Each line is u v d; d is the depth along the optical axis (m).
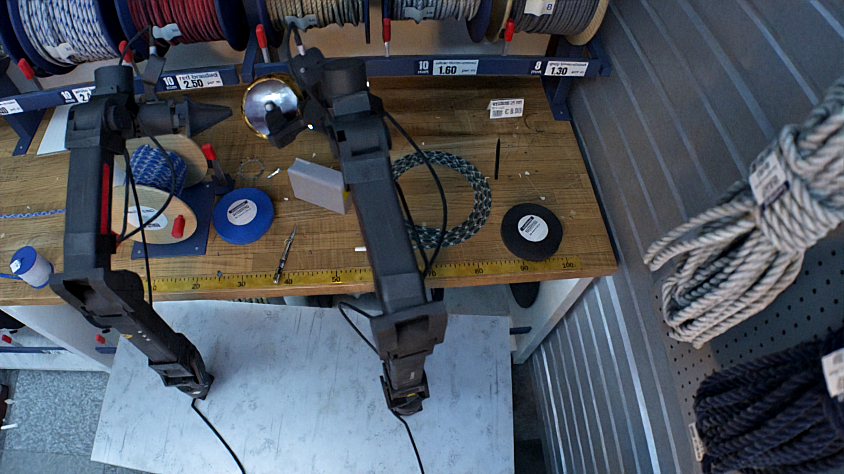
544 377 1.637
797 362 0.405
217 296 0.970
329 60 0.904
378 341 0.540
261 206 1.035
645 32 0.869
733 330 0.640
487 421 0.915
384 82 1.288
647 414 0.966
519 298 1.620
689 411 0.749
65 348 1.318
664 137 0.848
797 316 0.511
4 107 0.850
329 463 0.859
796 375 0.384
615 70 1.012
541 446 1.669
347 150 0.570
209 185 1.079
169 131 0.705
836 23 0.436
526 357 1.757
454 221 1.069
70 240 0.544
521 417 1.721
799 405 0.364
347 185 0.577
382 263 0.550
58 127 1.162
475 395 0.940
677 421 0.831
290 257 1.003
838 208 0.361
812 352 0.385
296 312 1.009
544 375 1.637
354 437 0.886
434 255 0.631
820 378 0.357
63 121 1.174
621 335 1.066
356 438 0.886
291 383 0.932
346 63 0.614
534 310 1.537
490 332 1.010
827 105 0.347
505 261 1.023
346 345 0.979
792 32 0.504
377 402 0.923
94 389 1.660
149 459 0.831
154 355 0.748
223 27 0.848
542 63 0.947
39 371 1.668
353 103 0.603
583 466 1.294
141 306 0.636
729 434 0.472
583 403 1.303
